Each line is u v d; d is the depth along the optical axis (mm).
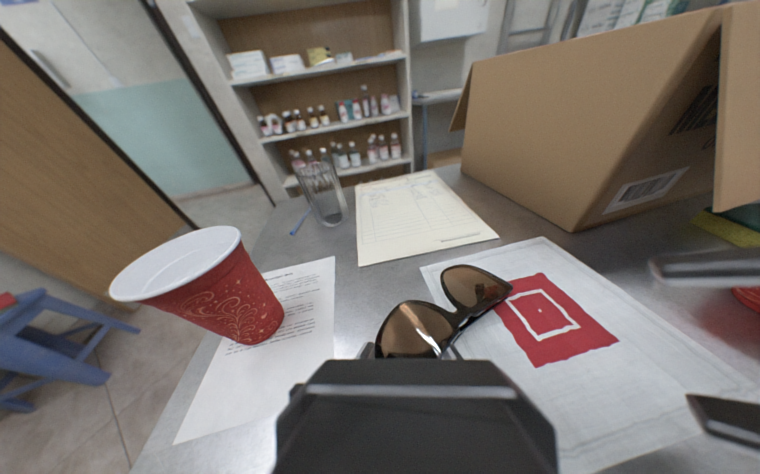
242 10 1039
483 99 343
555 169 257
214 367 185
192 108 2313
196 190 2869
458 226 301
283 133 1351
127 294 128
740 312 163
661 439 116
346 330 197
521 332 172
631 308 176
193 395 169
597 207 236
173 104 2258
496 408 70
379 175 1861
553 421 128
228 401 161
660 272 83
